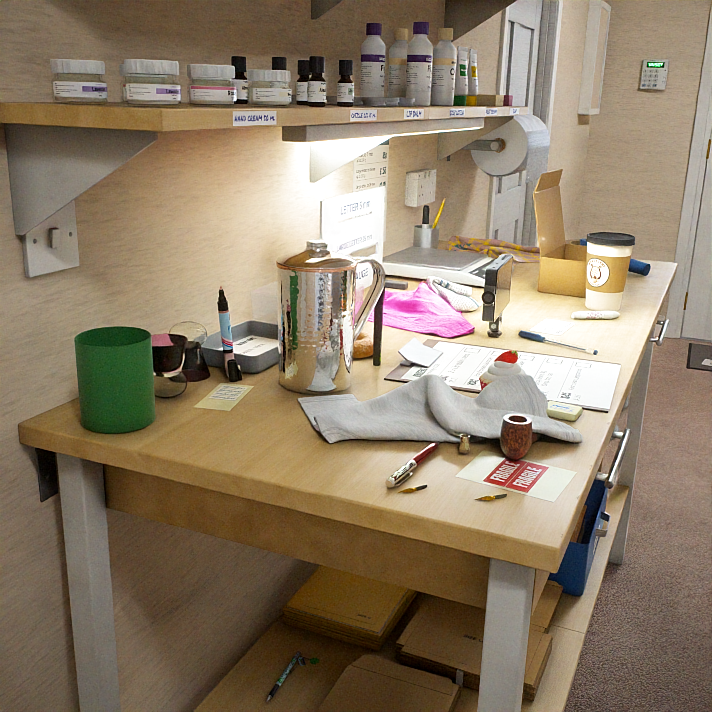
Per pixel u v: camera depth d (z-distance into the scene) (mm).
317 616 1640
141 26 1130
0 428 1004
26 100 967
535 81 3529
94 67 897
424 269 1856
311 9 1548
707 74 4307
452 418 1000
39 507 1085
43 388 1060
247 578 1651
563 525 816
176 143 1237
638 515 2691
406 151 2107
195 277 1333
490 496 864
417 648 1564
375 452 970
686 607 2208
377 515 846
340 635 1627
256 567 1680
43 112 879
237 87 1240
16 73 948
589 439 1025
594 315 1581
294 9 1495
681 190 4520
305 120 1094
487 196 2878
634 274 2013
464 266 1848
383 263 1897
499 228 3336
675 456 3148
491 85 2722
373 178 1933
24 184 953
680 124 4435
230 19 1318
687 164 4474
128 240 1169
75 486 1041
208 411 1080
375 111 1298
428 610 1681
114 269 1151
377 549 932
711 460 3122
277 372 1238
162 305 1264
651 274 2019
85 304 1108
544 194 1813
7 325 990
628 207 4654
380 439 999
